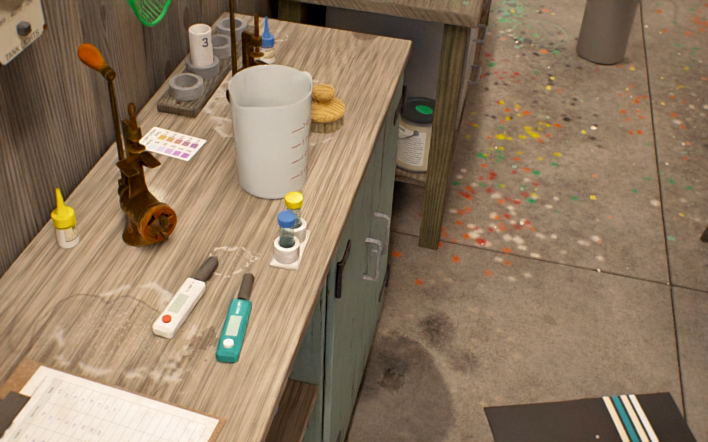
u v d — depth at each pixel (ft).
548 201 10.119
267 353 3.915
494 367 7.985
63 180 4.825
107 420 3.551
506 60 12.946
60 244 4.408
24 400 3.596
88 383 3.702
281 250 4.325
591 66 12.928
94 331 3.970
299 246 4.400
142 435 3.500
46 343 3.896
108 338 3.940
